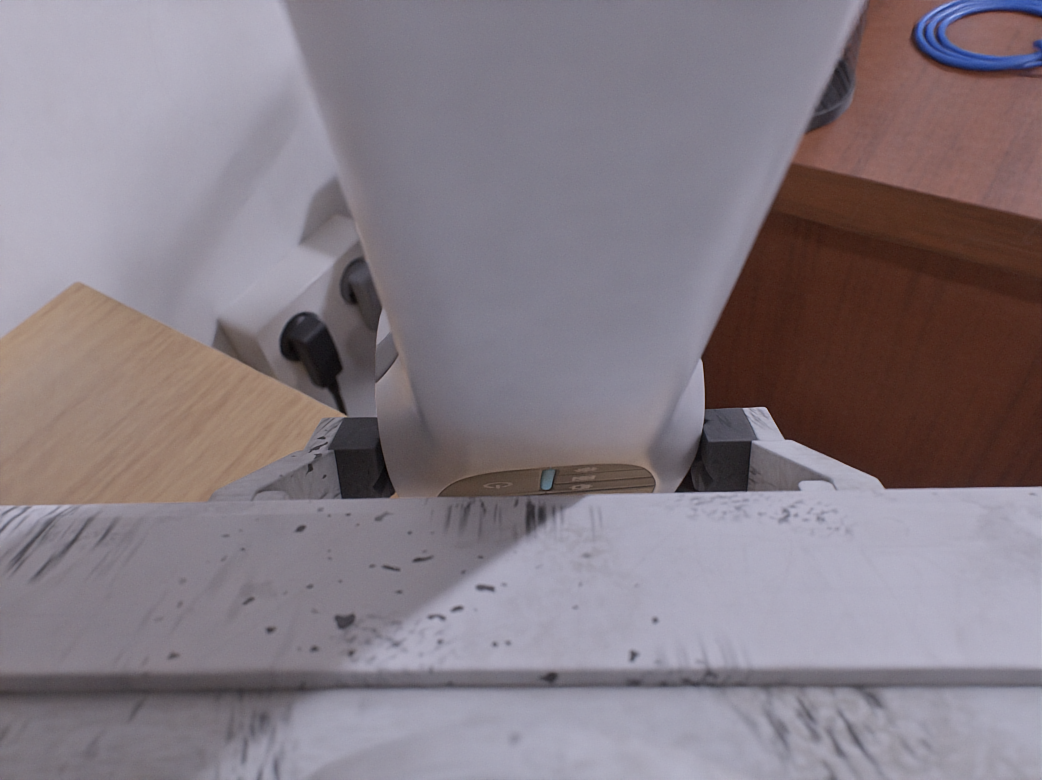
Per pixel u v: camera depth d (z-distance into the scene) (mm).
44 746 87
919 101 453
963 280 441
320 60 56
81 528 119
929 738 82
